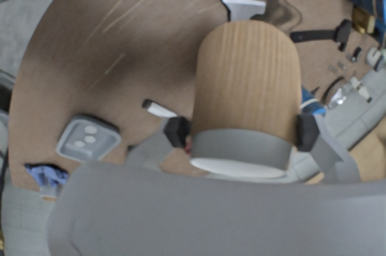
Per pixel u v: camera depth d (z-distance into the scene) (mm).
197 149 87
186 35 160
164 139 94
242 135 71
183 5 124
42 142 216
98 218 55
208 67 96
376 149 260
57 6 69
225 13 141
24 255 383
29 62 100
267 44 78
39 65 113
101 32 122
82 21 101
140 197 56
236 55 83
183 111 281
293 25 160
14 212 521
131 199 57
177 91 236
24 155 216
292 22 155
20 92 121
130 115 249
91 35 120
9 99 629
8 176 601
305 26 160
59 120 197
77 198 66
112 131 234
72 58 132
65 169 318
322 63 246
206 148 81
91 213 57
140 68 182
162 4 118
